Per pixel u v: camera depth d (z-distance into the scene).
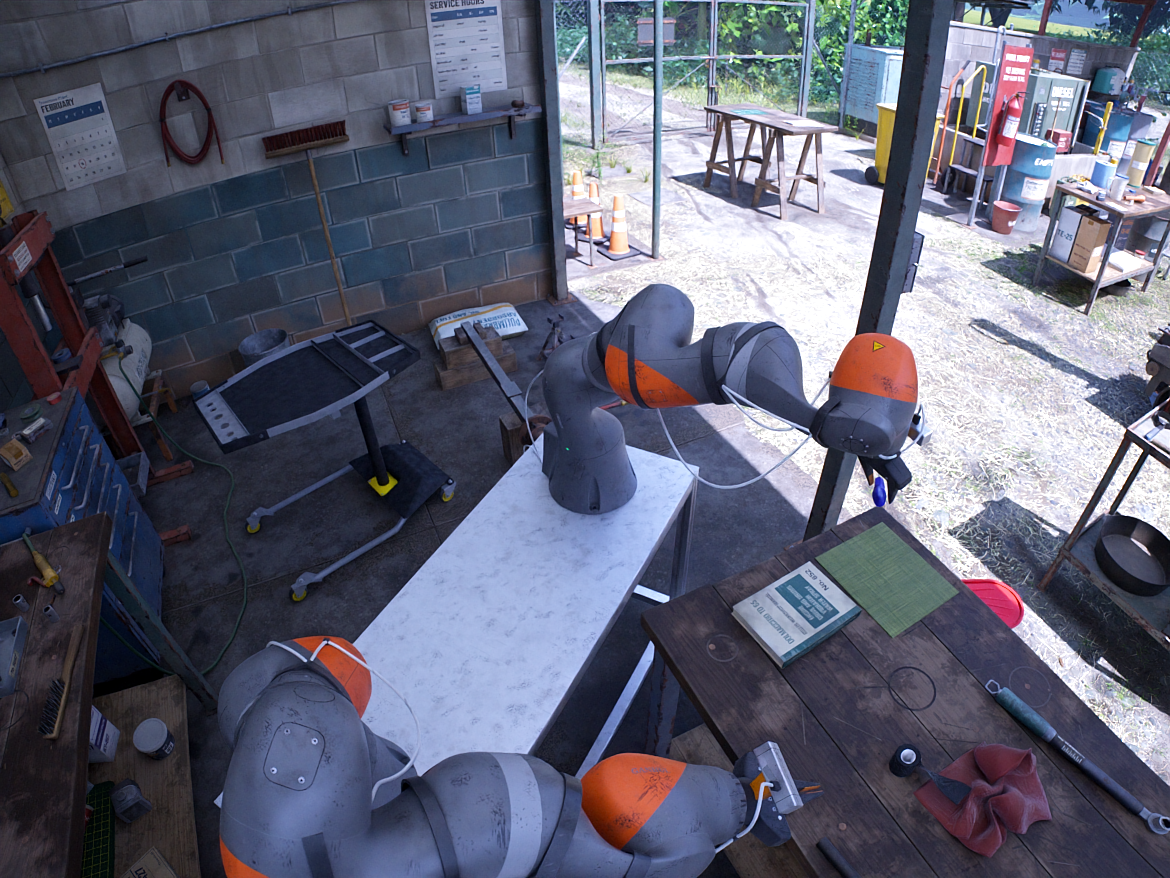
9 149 2.437
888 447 0.868
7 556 1.385
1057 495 2.679
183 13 2.488
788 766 1.028
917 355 3.667
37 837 0.857
